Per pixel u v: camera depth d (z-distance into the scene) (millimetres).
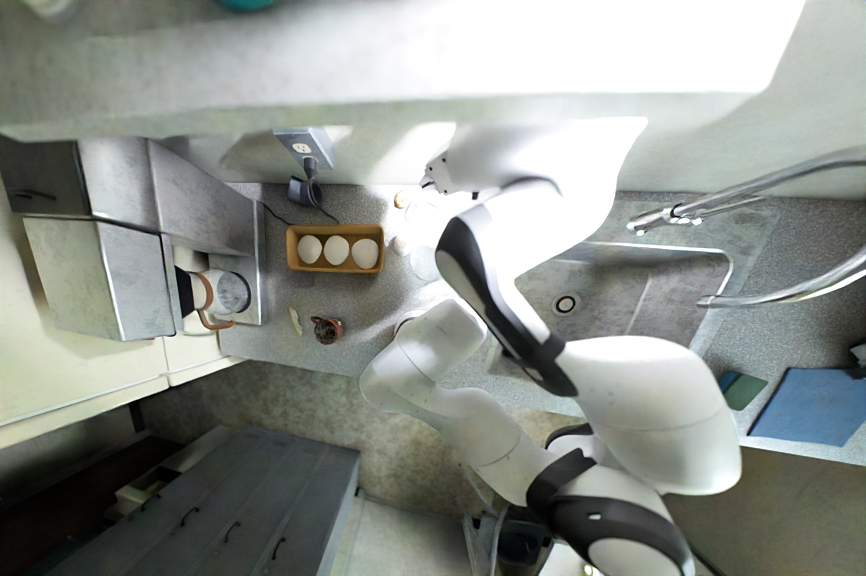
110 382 600
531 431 1616
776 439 580
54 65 159
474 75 114
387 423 1851
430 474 1897
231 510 1337
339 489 1566
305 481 1605
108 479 1955
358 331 745
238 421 2206
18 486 1703
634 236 531
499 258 217
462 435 331
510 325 237
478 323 316
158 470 1674
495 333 279
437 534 1814
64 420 524
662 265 632
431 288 661
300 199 620
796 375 533
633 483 260
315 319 707
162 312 460
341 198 647
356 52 121
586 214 209
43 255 385
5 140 328
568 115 121
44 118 172
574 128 153
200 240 516
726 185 461
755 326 529
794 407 551
